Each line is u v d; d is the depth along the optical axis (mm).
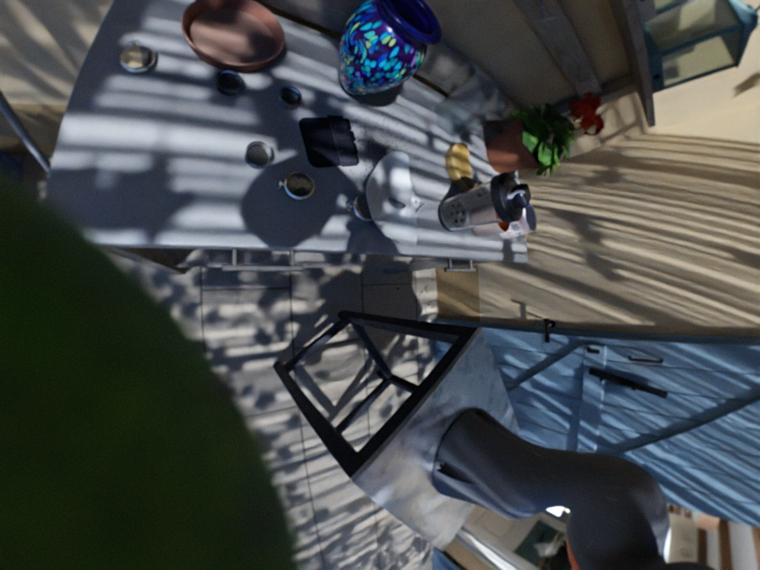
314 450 1166
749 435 387
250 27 312
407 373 1563
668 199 681
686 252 640
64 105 401
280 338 1124
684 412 579
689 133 584
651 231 742
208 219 293
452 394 536
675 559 1534
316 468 1159
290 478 1072
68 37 248
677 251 667
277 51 324
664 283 707
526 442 456
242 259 834
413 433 463
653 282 741
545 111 546
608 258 887
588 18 352
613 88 504
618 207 842
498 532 1615
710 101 454
